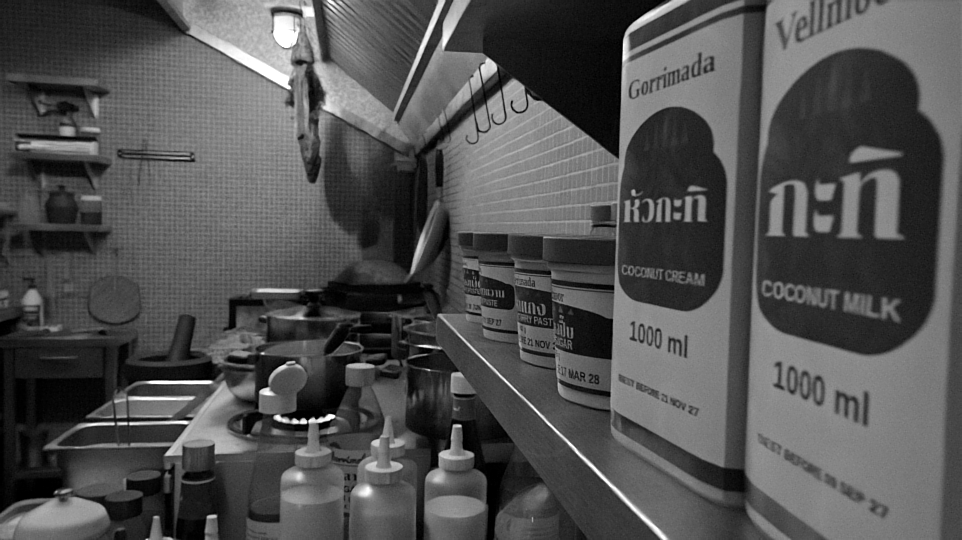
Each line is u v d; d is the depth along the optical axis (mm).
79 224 3814
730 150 256
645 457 309
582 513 313
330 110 3926
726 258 258
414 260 2725
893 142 177
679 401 283
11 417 3519
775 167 232
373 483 941
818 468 206
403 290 3033
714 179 263
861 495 187
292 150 3956
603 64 763
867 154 187
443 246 2596
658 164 300
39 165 3729
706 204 267
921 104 169
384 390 1642
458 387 1087
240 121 3907
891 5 180
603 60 763
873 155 185
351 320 1733
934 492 165
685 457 279
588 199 1107
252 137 3921
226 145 3903
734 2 255
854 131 192
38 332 3552
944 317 163
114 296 3829
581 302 396
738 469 258
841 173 198
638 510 257
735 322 256
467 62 2066
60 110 3771
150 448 1370
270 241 3964
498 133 1780
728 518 251
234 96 3896
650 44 308
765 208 238
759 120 252
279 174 3952
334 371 1293
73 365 3539
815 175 210
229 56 3837
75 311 3834
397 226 3980
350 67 3703
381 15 2509
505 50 747
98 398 3875
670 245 290
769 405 233
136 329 3850
